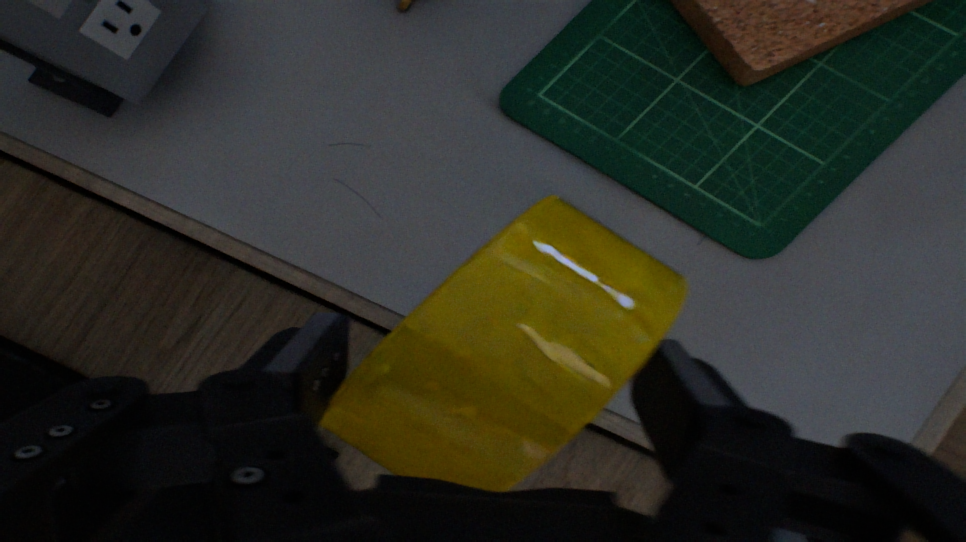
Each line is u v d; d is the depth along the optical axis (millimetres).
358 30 328
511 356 118
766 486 73
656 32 311
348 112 325
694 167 305
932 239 297
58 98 339
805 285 300
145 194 331
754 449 89
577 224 140
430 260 316
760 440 92
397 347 119
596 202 311
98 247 438
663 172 306
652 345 122
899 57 301
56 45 250
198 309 428
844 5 284
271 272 323
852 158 299
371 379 122
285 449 72
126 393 91
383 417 126
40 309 438
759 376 299
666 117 308
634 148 308
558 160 314
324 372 121
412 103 322
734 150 304
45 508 75
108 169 334
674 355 127
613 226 310
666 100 308
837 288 299
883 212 299
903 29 301
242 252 325
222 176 328
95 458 89
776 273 302
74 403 87
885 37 302
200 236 327
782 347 299
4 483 69
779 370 298
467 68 321
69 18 248
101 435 83
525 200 314
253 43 332
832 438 294
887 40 302
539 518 71
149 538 398
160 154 332
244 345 424
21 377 412
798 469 93
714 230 302
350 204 321
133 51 283
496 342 118
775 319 300
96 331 434
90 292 436
